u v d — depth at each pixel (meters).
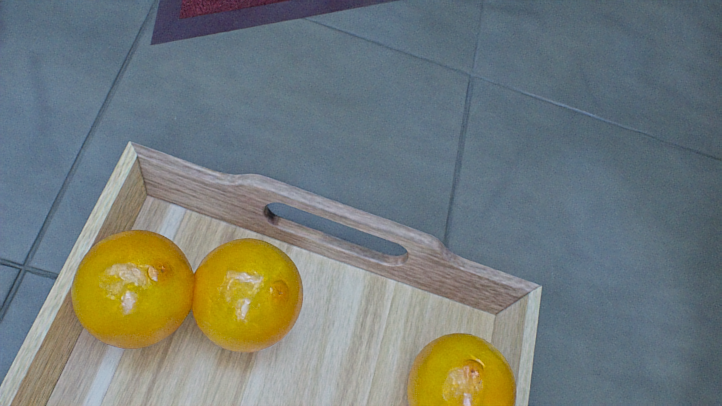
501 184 0.650
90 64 0.593
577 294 0.616
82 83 0.583
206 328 0.456
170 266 0.440
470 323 0.562
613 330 0.609
